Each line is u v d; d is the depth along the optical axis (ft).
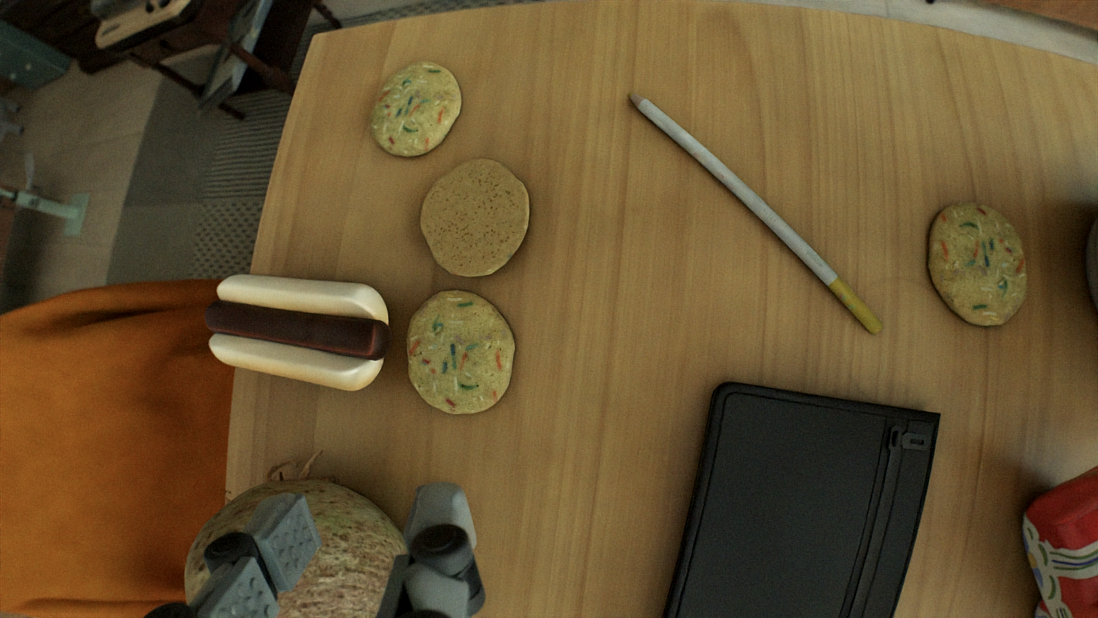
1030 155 0.718
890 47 0.813
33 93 6.618
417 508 0.349
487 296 0.926
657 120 0.877
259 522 0.334
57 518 1.497
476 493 0.877
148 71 5.253
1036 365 0.672
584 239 0.900
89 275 4.914
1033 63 0.730
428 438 0.913
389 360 0.954
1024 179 0.717
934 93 0.782
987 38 0.763
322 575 0.591
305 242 1.046
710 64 0.894
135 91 5.262
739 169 0.854
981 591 0.636
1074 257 0.673
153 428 1.938
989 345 0.703
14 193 4.257
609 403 0.848
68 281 5.063
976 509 0.667
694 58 0.903
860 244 0.786
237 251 4.192
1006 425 0.674
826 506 0.687
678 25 0.921
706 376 0.818
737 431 0.740
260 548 0.316
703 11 0.913
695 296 0.841
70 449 1.619
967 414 0.698
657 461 0.816
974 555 0.653
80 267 5.009
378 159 1.031
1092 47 2.662
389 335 0.822
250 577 0.283
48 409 1.511
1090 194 0.673
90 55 5.407
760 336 0.807
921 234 0.760
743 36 0.887
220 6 2.878
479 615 0.841
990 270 0.683
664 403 0.828
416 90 0.985
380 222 1.004
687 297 0.844
